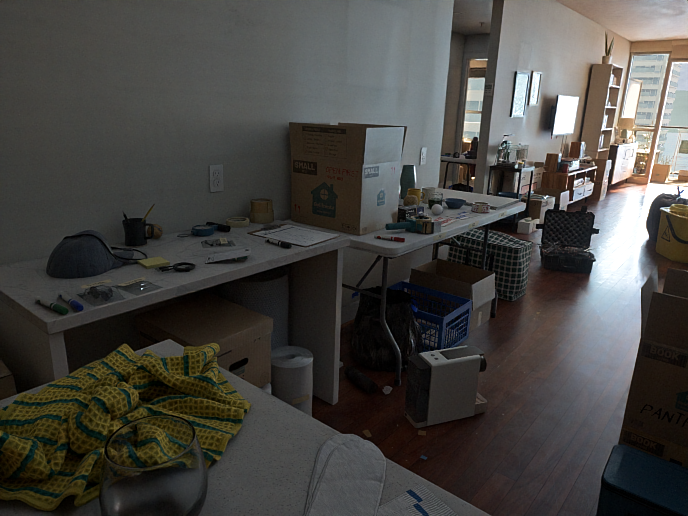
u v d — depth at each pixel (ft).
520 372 8.569
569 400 7.788
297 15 7.630
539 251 15.968
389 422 7.097
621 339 9.951
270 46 7.356
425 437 6.802
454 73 25.794
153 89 6.121
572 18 22.245
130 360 2.494
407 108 10.399
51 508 1.603
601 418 7.358
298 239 6.531
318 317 7.288
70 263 4.889
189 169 6.731
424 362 6.901
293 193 8.018
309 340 7.510
